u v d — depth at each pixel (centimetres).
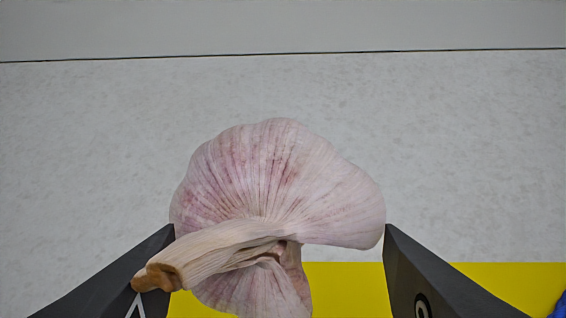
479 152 32.1
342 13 38.5
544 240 27.1
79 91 40.0
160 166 33.3
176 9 39.1
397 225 28.5
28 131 36.9
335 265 27.0
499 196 29.5
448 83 37.3
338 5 38.0
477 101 35.6
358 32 39.7
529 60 38.6
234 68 40.6
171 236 12.0
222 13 39.2
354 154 32.8
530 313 24.2
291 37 40.4
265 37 40.5
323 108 36.3
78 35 41.5
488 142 32.7
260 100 37.5
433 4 37.5
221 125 35.8
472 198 29.5
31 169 34.0
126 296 9.3
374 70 39.1
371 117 35.2
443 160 31.8
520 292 25.0
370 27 39.3
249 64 40.9
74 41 41.9
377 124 34.7
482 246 27.1
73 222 30.4
